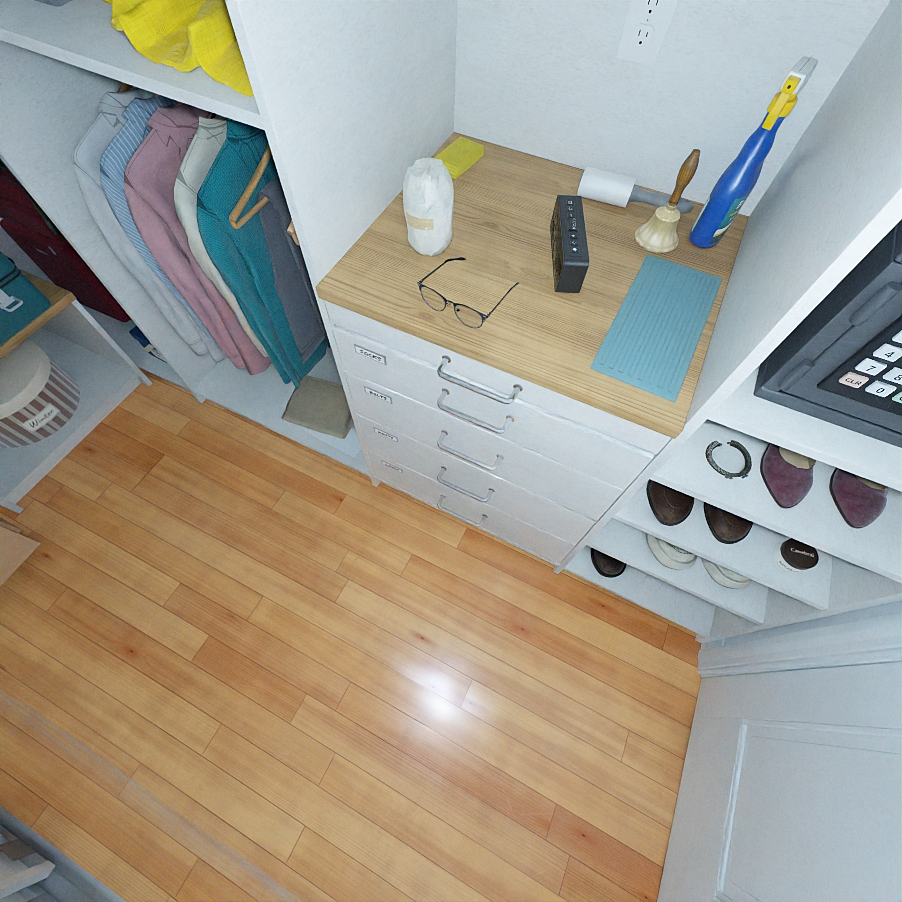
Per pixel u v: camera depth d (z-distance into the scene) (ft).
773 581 3.132
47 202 3.554
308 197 2.360
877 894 2.191
